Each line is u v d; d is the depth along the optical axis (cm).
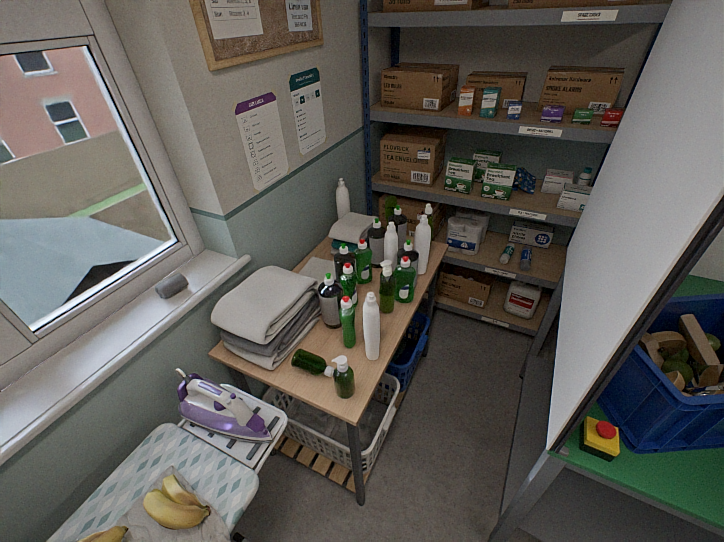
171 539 76.9
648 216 64.3
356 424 101.3
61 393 86.0
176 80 90.6
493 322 225.6
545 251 211.7
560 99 158.5
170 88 93.1
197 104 97.2
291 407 181.6
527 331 217.5
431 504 157.6
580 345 84.0
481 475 166.1
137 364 101.1
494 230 232.3
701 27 67.9
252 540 149.8
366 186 207.4
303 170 149.8
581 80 151.2
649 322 56.3
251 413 92.4
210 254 130.2
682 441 85.4
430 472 167.8
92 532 78.8
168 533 77.8
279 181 137.2
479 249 215.8
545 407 167.1
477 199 183.3
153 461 90.0
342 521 153.8
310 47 131.3
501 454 173.2
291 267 160.7
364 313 104.4
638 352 81.4
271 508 158.7
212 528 78.1
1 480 78.4
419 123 171.7
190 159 106.5
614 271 74.7
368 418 171.3
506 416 188.2
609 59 158.5
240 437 94.5
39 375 90.5
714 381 89.4
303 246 165.4
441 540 147.4
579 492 139.2
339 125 166.8
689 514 77.5
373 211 233.3
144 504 75.6
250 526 153.7
